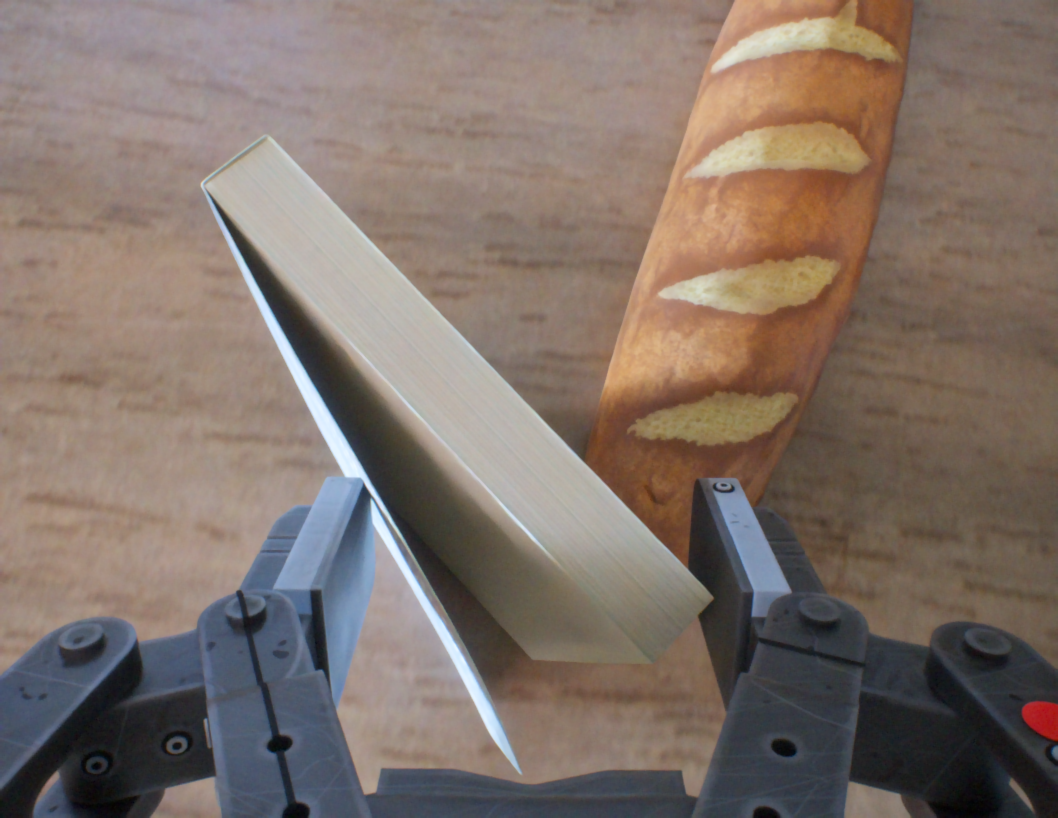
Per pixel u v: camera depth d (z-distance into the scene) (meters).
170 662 0.111
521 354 0.320
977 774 0.105
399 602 0.292
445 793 0.088
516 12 0.361
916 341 0.338
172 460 0.297
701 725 0.291
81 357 0.304
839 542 0.313
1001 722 0.094
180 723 0.108
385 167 0.336
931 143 0.364
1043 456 0.330
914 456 0.325
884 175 0.316
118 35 0.340
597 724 0.288
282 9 0.350
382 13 0.355
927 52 0.376
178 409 0.302
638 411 0.279
